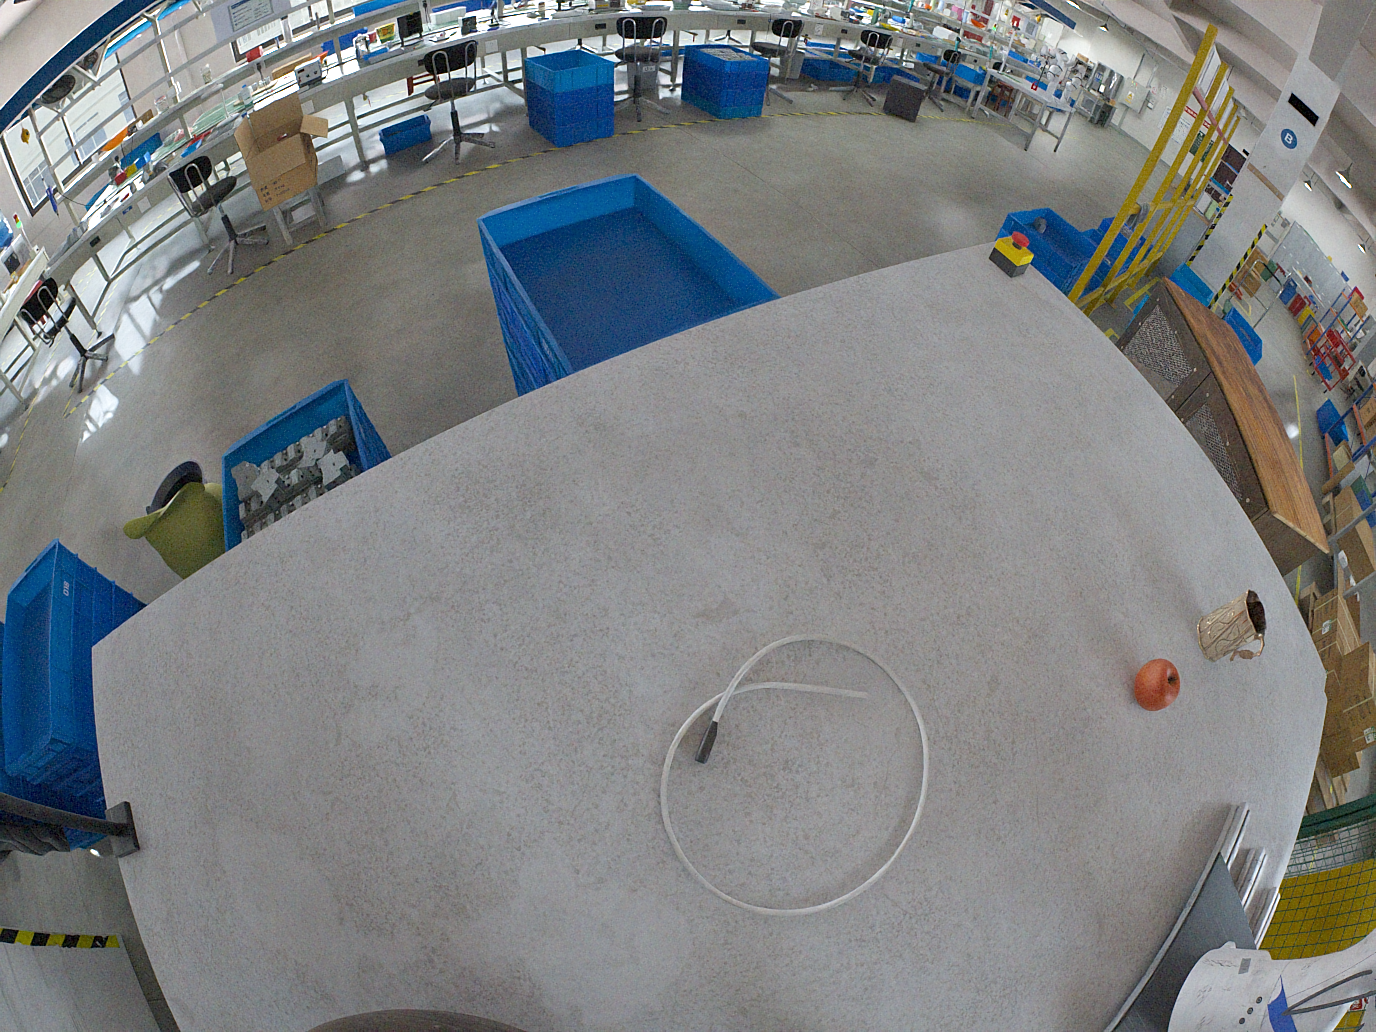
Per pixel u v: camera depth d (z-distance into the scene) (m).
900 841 0.382
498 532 0.504
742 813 0.392
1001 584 0.525
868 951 0.327
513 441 0.562
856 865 0.371
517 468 0.544
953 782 0.411
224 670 0.379
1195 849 0.345
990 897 0.349
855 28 3.648
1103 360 0.795
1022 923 0.331
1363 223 2.592
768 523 0.538
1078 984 0.282
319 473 0.941
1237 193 2.320
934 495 0.578
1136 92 8.476
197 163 1.446
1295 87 1.134
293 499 0.937
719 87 3.014
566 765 0.399
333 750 0.369
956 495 0.582
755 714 0.438
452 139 2.639
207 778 0.316
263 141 1.835
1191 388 1.114
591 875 0.352
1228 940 0.235
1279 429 0.940
